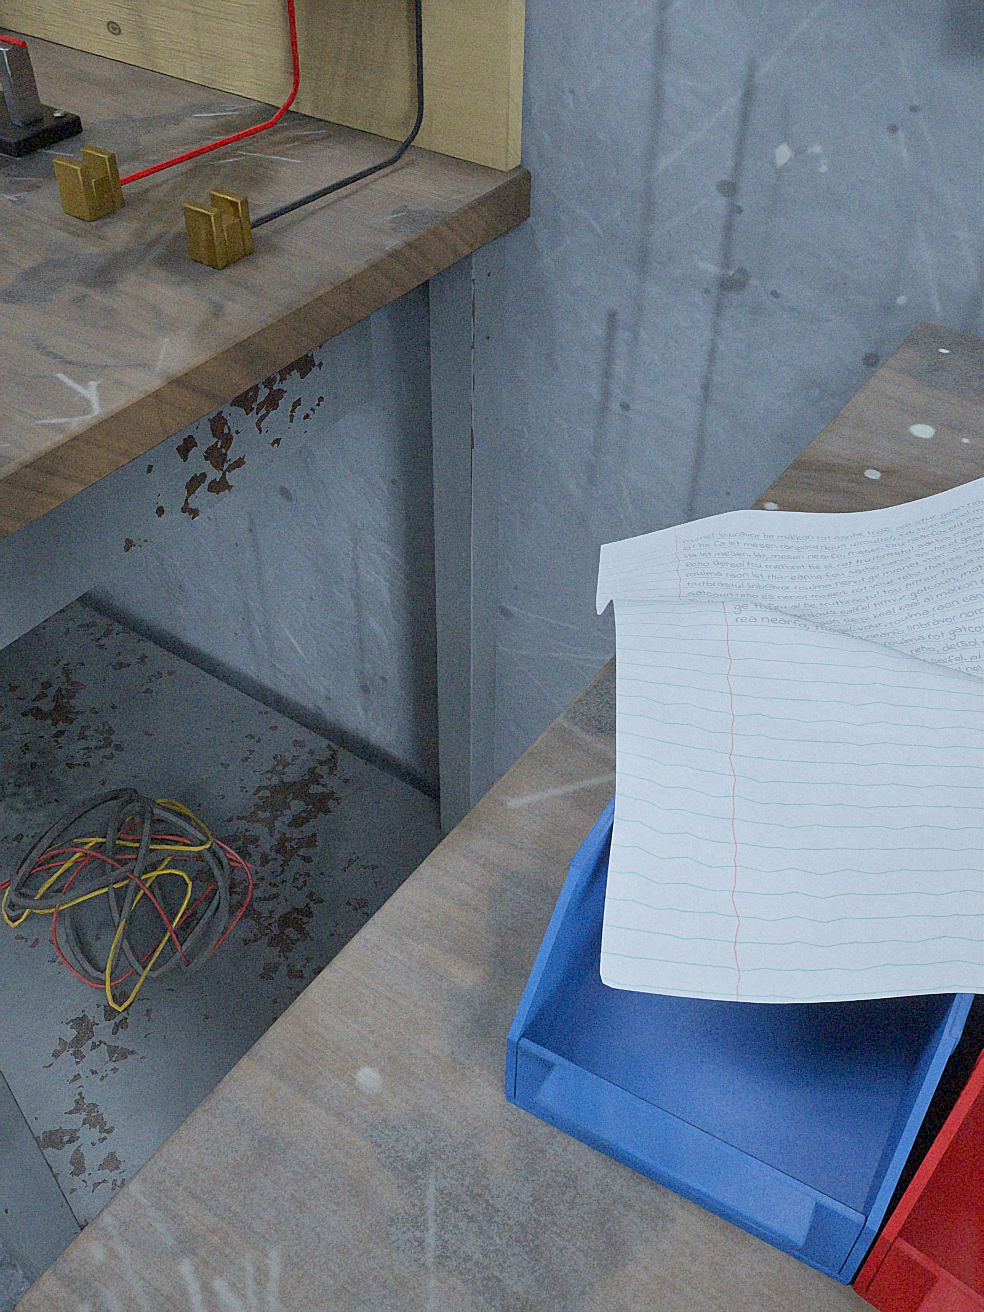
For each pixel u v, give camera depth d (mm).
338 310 723
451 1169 352
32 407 608
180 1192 347
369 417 1080
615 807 353
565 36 773
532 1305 326
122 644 1485
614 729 480
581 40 768
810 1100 365
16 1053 1093
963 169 680
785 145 731
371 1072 374
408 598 1194
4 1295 1133
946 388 671
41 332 663
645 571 561
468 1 774
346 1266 333
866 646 404
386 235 756
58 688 1429
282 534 1257
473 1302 326
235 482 843
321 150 854
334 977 398
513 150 825
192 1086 1072
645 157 788
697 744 375
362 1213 343
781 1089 367
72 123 861
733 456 878
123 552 780
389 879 1237
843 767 371
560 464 980
